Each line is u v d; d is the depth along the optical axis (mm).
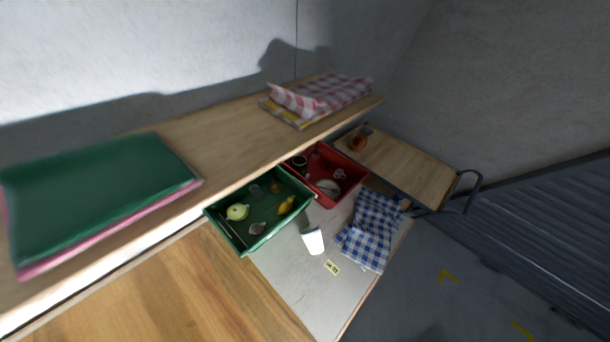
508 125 873
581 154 769
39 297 168
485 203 1180
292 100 372
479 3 689
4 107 211
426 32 852
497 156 995
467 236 1487
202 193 252
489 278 1436
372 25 587
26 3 174
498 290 1385
